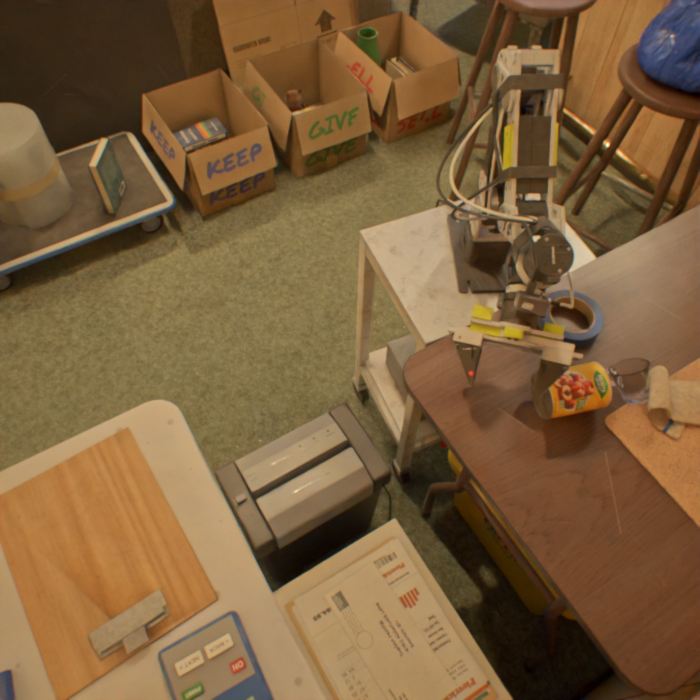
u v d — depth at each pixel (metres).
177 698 0.764
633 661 0.831
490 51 2.935
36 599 0.863
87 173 2.214
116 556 0.897
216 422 1.837
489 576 1.601
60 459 0.982
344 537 1.583
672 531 0.929
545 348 0.923
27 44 2.060
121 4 2.131
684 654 0.836
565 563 0.901
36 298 2.087
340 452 1.395
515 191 0.961
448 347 1.109
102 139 2.004
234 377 1.924
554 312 1.155
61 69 2.155
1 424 1.826
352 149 2.454
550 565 0.900
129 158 2.261
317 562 1.616
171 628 0.845
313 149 2.289
